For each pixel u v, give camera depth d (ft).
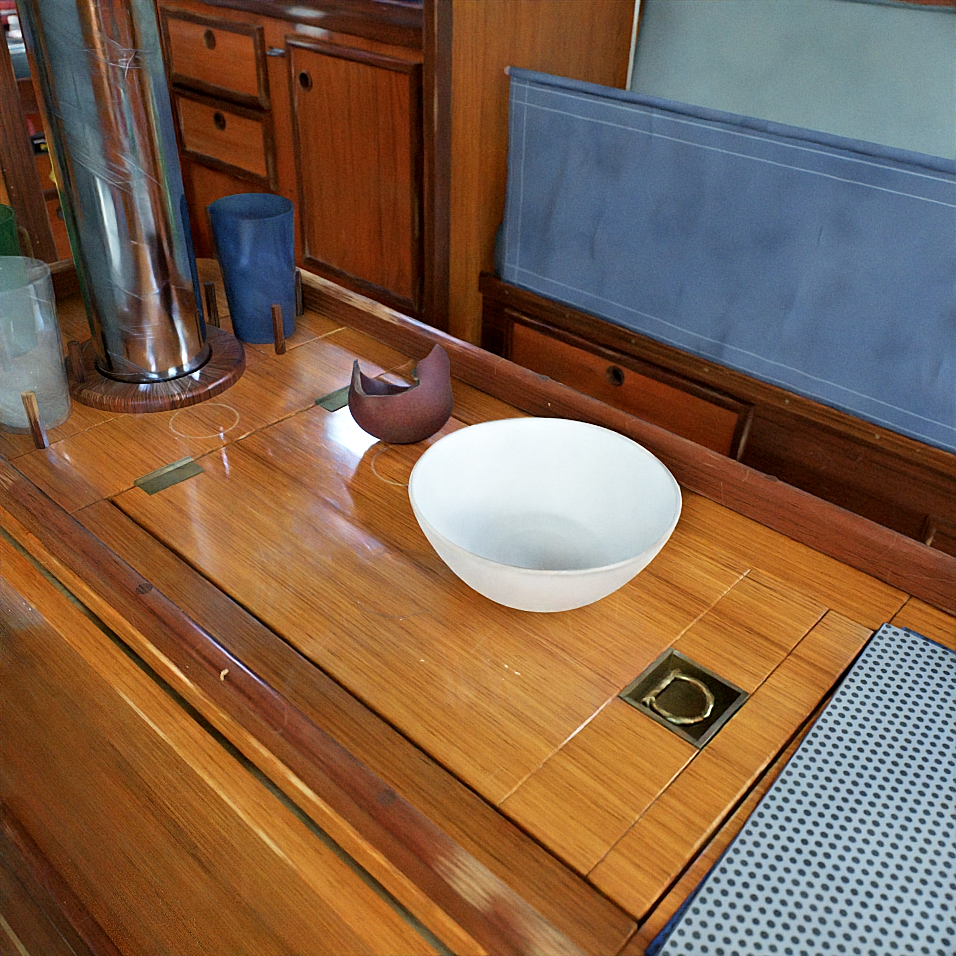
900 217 4.418
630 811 1.442
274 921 1.614
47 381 2.495
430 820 1.418
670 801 1.459
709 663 1.708
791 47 6.050
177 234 2.292
